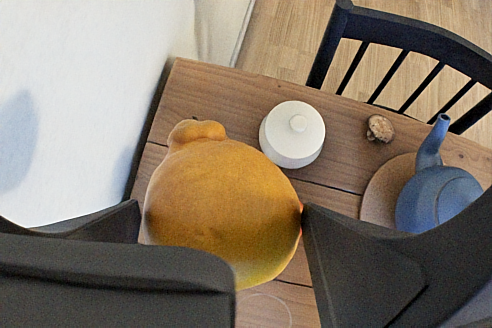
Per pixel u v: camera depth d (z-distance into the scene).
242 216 0.130
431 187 0.395
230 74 0.530
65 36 0.249
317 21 1.392
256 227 0.131
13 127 0.216
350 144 0.518
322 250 0.123
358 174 0.511
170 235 0.131
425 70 1.379
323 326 0.120
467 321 0.057
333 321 0.110
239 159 0.143
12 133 0.216
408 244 0.069
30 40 0.205
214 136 0.160
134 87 0.444
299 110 0.447
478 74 0.513
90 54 0.303
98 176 0.402
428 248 0.061
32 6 0.192
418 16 1.432
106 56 0.337
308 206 0.142
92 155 0.372
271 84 0.529
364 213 0.491
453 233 0.053
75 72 0.286
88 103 0.330
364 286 0.088
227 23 0.983
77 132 0.323
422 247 0.063
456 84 1.377
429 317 0.058
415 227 0.400
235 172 0.138
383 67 1.368
